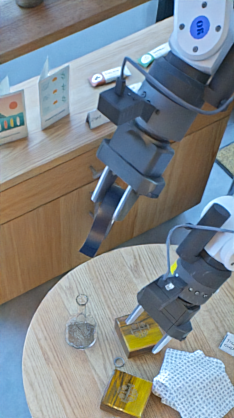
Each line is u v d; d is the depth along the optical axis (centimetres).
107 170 78.4
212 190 220.9
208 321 109.8
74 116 151.5
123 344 105.9
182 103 60.2
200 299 88.3
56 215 165.8
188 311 90.1
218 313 110.5
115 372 100.9
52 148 146.5
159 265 116.5
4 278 179.3
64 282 115.5
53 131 149.3
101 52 162.9
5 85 139.3
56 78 139.5
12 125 143.9
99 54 162.6
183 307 90.4
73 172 153.5
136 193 76.8
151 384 99.5
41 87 138.4
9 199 148.5
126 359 106.6
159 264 116.6
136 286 114.3
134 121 74.3
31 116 152.2
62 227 172.8
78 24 118.0
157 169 74.3
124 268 116.5
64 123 150.5
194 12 61.7
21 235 164.7
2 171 143.4
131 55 161.7
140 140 72.7
